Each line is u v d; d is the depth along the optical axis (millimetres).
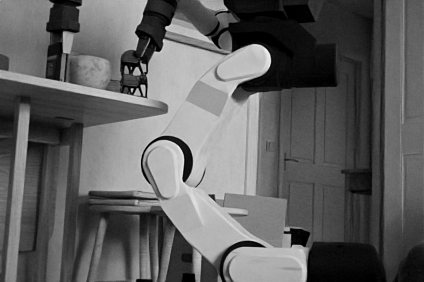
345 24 6392
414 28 3880
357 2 6221
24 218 2440
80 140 2327
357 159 6386
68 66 1891
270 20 1792
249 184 3220
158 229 2886
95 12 2771
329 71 1743
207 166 3087
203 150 1833
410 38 3892
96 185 2710
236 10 1800
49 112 2142
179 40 3001
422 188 3714
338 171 6250
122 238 2768
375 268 1631
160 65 2961
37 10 2605
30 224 2453
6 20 2521
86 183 2682
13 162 1864
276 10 1774
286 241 3933
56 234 2582
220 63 1785
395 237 3797
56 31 1921
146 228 2668
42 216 2419
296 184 5886
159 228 2889
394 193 3838
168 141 1787
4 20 2516
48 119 2284
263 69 1752
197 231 1772
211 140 1845
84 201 2670
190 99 1827
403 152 3828
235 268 1680
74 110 2080
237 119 3228
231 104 1826
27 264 2498
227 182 3156
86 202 2675
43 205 2424
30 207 2458
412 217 3737
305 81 1776
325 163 6153
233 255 1695
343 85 6400
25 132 1884
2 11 2514
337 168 6244
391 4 4016
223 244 1748
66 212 2291
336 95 6323
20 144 1871
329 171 6169
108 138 2763
